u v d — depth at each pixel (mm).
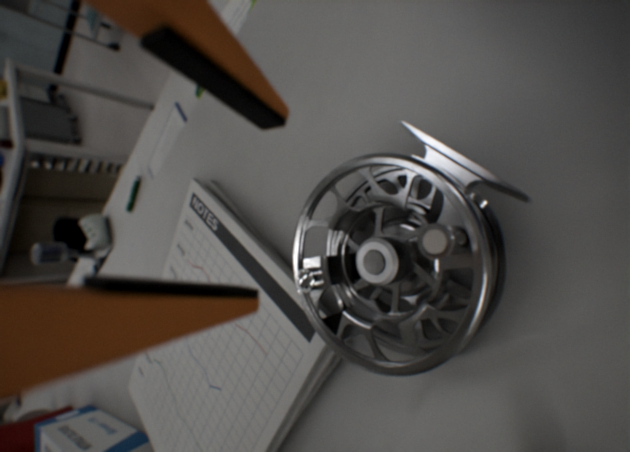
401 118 182
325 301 216
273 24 250
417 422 175
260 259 231
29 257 2991
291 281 211
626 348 123
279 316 218
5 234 2297
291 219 236
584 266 131
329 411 213
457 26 163
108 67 3400
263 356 228
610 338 126
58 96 4310
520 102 146
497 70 151
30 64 4265
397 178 167
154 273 377
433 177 123
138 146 1003
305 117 228
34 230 2788
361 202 184
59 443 392
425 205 157
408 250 147
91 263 1280
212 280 269
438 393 168
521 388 145
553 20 138
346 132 206
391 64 186
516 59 147
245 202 270
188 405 293
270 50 252
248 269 239
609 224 126
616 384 125
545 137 140
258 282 232
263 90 69
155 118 929
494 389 152
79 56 4051
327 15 216
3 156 2078
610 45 126
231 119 284
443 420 166
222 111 292
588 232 130
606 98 127
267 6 254
